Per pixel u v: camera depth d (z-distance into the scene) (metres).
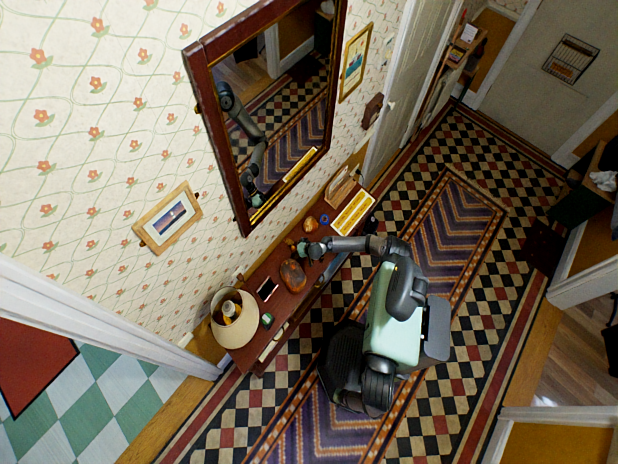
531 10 2.612
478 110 3.470
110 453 1.952
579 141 2.888
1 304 0.598
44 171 0.551
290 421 2.050
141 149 0.689
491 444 1.993
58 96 0.507
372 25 1.238
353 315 2.382
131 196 0.737
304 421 2.052
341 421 2.057
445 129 3.326
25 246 0.595
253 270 1.665
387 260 1.112
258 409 2.082
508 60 2.968
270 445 1.986
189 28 0.628
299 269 1.570
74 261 0.704
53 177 0.569
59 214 0.616
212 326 1.240
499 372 2.224
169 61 0.631
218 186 0.998
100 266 0.775
